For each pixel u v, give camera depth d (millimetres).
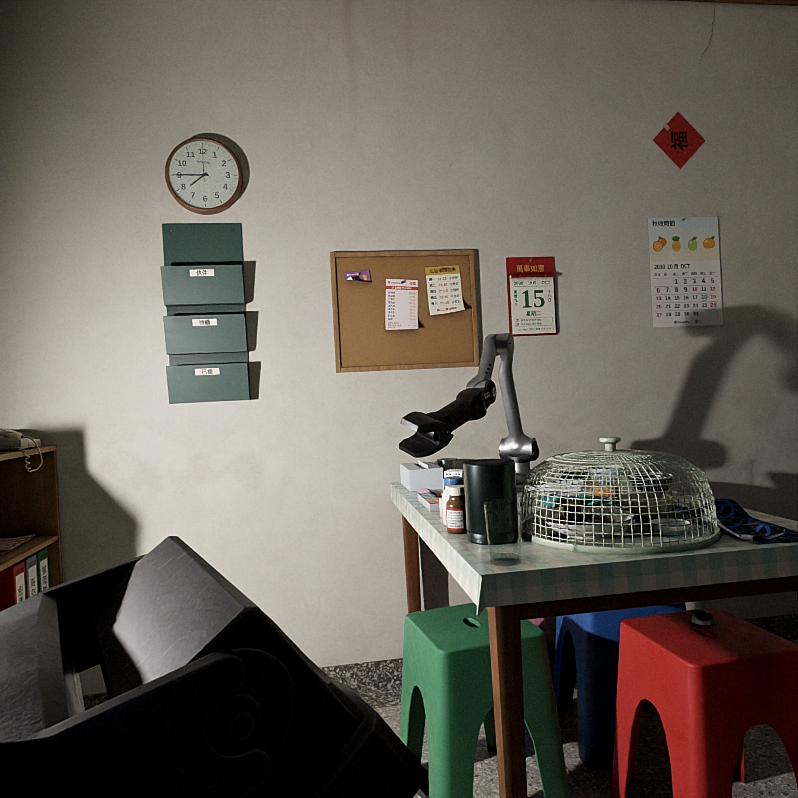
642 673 1492
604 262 2406
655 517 1363
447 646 1486
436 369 2307
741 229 2493
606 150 2409
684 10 2458
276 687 128
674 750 1372
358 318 2253
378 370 2257
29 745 104
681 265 2449
